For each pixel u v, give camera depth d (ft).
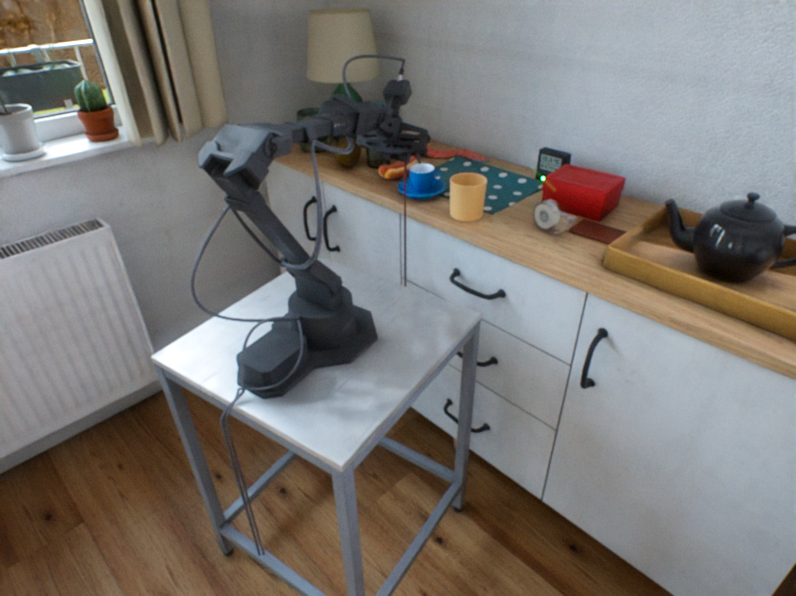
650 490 3.537
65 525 4.785
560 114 4.390
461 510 4.828
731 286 3.063
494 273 3.761
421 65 5.233
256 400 2.974
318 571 4.399
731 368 2.802
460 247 3.902
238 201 2.527
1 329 4.429
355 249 4.910
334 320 3.193
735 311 2.818
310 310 3.224
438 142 5.374
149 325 5.821
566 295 3.384
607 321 3.241
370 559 4.477
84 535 4.701
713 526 3.291
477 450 4.807
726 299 2.826
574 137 4.384
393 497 4.971
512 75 4.562
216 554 4.535
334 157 5.052
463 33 4.743
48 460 5.393
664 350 3.042
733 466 3.025
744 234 2.872
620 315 3.158
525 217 3.905
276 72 5.703
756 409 2.794
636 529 3.776
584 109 4.226
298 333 3.187
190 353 3.324
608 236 3.586
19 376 4.691
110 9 4.210
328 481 5.130
